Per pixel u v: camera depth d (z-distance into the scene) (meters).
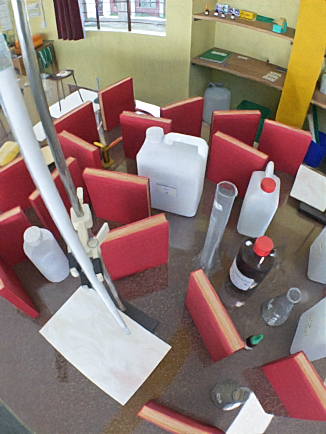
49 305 0.694
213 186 0.978
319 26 1.316
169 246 0.824
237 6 1.961
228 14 1.921
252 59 2.256
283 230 0.855
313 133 2.128
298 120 1.982
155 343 0.613
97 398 0.536
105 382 0.543
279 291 0.720
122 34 2.297
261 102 2.621
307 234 0.842
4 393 0.505
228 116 0.925
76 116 0.960
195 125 1.074
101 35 2.425
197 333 0.655
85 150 0.805
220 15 1.850
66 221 0.224
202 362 0.604
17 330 0.636
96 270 0.301
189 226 0.870
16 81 0.124
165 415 0.365
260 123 2.330
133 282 0.750
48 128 0.234
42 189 0.186
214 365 0.597
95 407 0.519
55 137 0.246
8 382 0.530
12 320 0.653
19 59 2.543
